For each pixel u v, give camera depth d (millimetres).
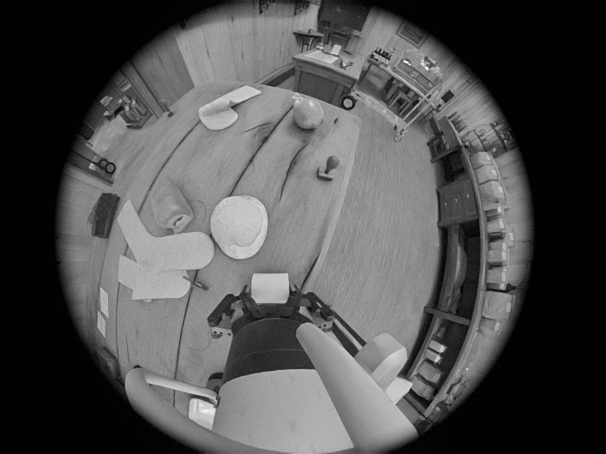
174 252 207
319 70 690
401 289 1261
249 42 569
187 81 495
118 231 185
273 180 260
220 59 534
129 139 1033
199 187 237
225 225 188
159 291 187
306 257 246
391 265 1282
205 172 243
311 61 615
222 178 247
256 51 727
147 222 206
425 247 1415
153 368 141
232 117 266
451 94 1242
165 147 237
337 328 441
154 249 199
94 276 142
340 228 1254
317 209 263
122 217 189
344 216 1279
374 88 2068
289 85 1569
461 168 1431
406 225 1401
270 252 239
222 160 253
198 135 254
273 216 249
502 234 575
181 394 139
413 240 1389
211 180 243
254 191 251
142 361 137
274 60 1049
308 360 53
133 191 207
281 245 243
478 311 554
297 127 293
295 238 249
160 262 196
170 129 246
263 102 298
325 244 255
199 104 272
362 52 1787
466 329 773
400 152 1637
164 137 240
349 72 655
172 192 183
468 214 1002
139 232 196
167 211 163
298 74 780
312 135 294
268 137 276
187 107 265
